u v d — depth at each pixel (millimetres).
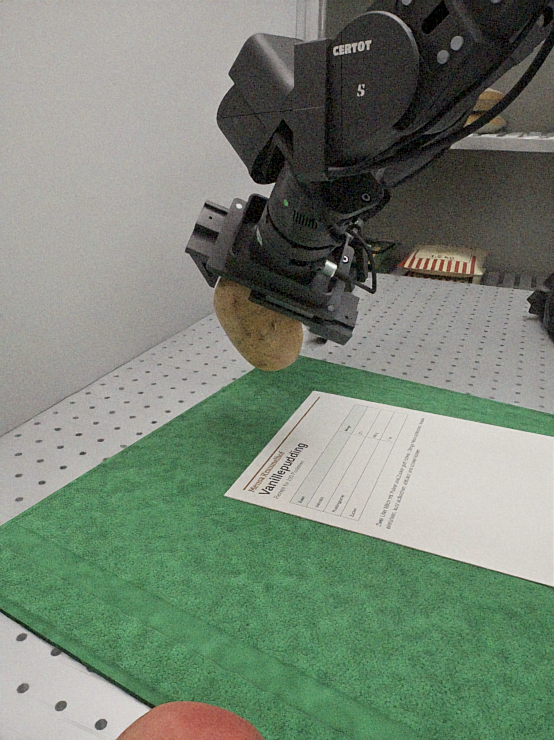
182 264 794
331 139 321
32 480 485
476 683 313
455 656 329
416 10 282
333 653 329
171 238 758
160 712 225
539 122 1796
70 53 548
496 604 365
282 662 323
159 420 583
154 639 336
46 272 567
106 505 449
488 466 506
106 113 606
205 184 814
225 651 329
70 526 426
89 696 307
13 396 555
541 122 1794
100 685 313
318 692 307
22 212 527
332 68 308
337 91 310
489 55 288
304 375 679
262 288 440
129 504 451
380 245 1850
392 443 539
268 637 339
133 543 410
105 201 628
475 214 1963
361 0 1864
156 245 730
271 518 438
